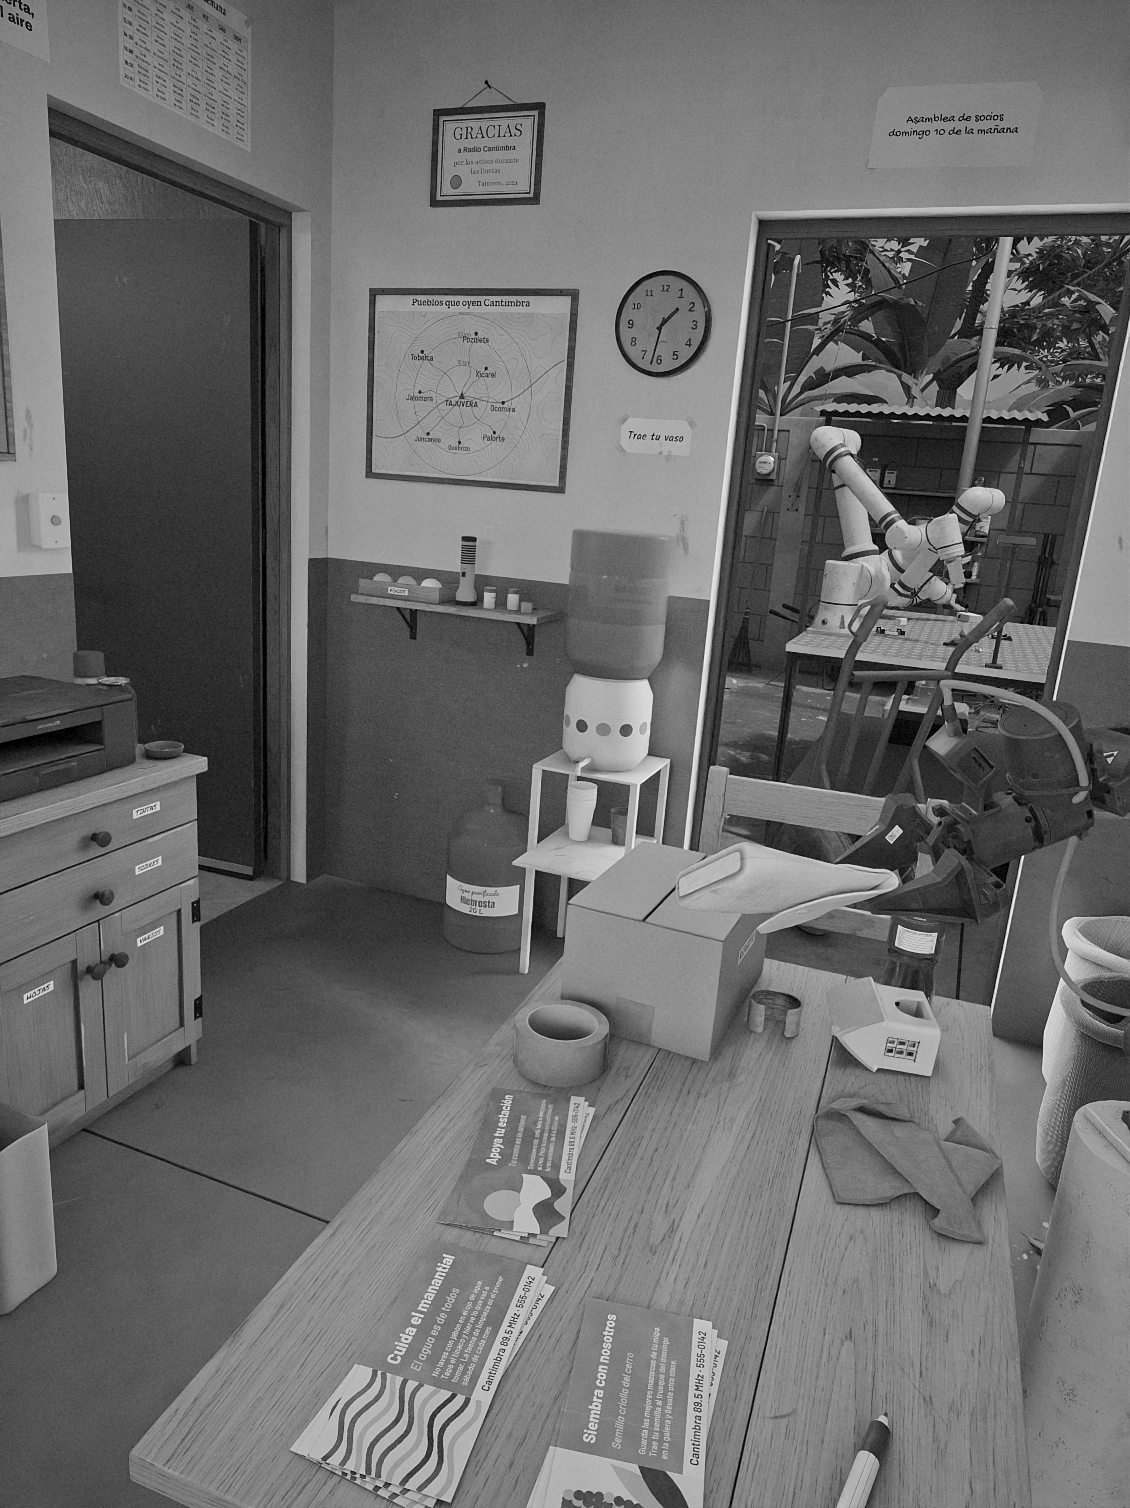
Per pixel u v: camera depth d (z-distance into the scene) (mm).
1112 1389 1059
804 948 3224
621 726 2699
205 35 2441
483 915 2982
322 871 3505
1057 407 9950
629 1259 861
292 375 3034
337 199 2967
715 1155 1005
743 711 6742
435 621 3144
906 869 3627
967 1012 1333
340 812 3437
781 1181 974
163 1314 1670
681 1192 949
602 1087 1105
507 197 2773
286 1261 1800
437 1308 791
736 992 1251
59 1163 2003
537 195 2733
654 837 2978
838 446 4263
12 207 2058
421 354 2965
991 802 857
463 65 2748
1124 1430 1065
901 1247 899
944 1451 707
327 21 2832
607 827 3076
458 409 2959
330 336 3070
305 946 2985
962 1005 1351
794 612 8183
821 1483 677
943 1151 1006
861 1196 954
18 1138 1696
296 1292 801
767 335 9877
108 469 3224
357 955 2953
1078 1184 1066
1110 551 2425
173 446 3132
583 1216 908
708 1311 812
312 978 2801
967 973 3135
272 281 2978
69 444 3248
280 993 2709
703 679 2887
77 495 3282
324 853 3498
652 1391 733
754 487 8245
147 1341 1617
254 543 3138
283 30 2680
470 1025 2622
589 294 2754
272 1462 663
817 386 10037
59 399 2233
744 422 2754
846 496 4394
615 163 2656
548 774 3112
